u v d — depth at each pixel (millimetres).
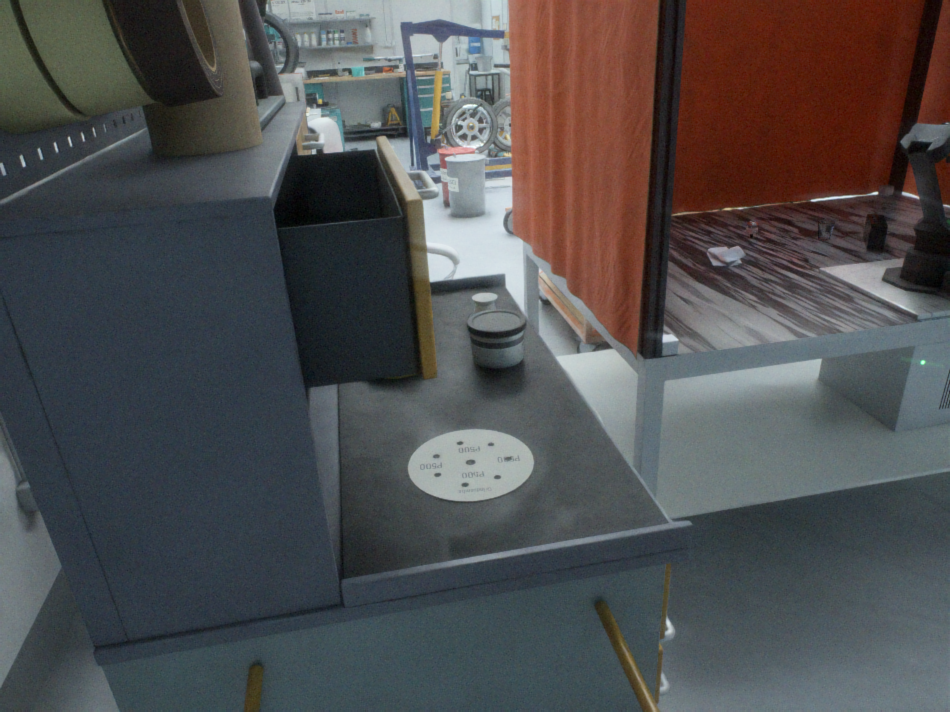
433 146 6688
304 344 554
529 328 1184
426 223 5711
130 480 550
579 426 888
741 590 1898
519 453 837
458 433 886
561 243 2037
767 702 1587
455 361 1082
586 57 1624
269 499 581
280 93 1217
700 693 1617
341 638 659
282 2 9775
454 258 2608
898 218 2455
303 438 563
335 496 793
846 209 2601
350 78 9850
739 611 1832
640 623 726
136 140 812
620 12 1403
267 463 567
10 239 461
